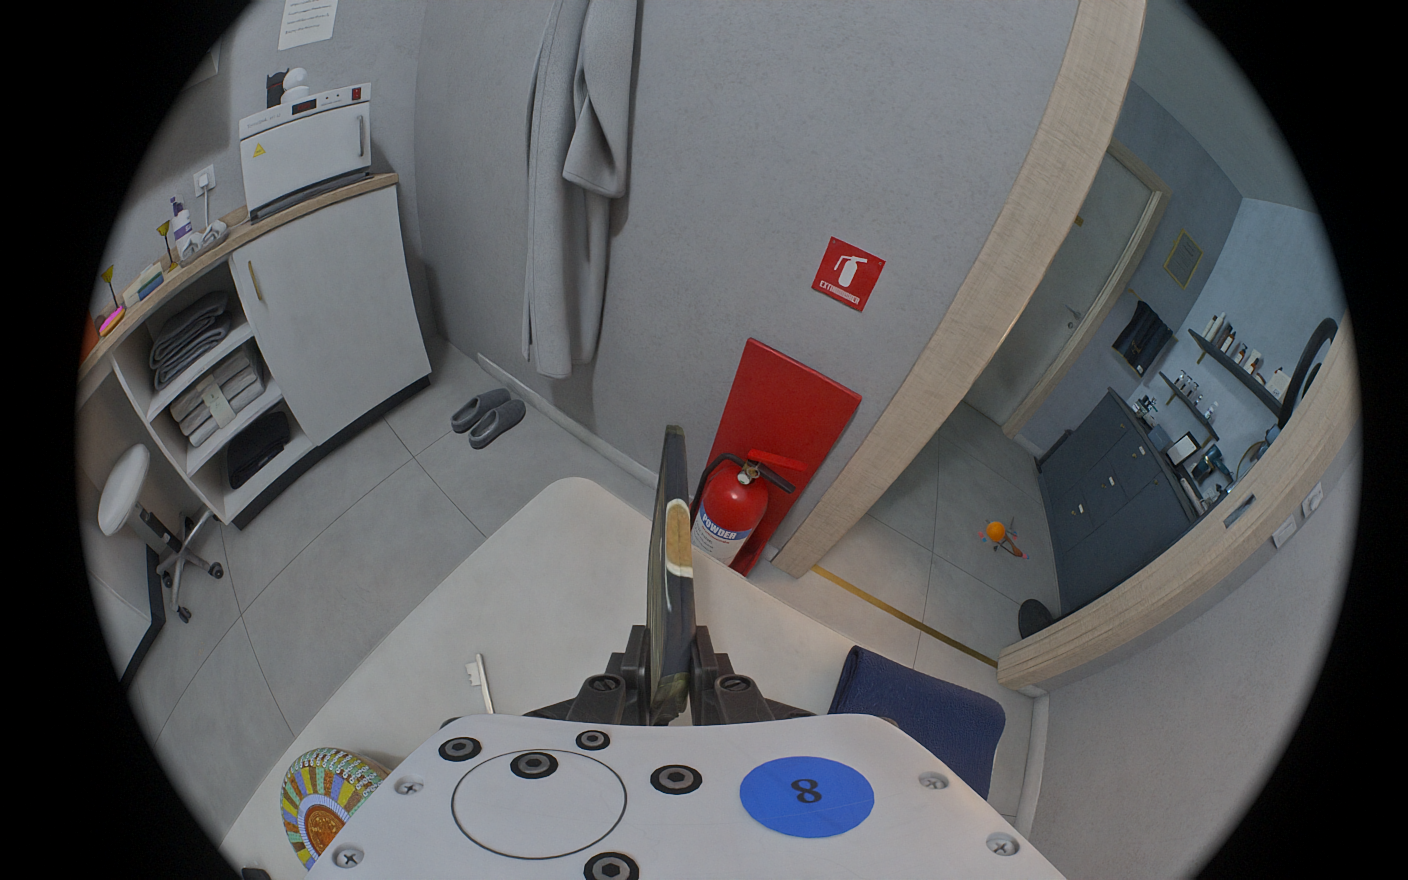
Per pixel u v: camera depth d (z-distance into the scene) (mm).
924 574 1192
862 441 714
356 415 906
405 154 811
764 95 418
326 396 761
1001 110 270
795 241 556
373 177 590
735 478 763
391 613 670
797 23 312
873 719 59
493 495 1015
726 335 735
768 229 565
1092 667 655
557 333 748
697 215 607
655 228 662
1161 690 362
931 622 1053
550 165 508
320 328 651
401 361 1007
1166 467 797
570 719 66
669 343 820
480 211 861
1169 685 343
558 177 533
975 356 496
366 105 420
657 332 819
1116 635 549
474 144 711
